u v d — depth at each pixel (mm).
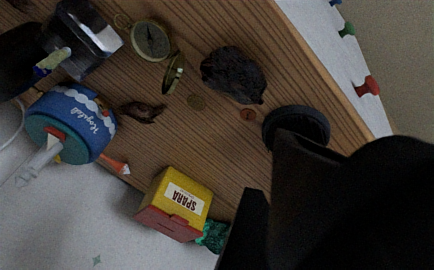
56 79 326
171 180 391
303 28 280
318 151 91
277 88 251
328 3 646
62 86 309
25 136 409
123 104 327
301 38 218
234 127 306
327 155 87
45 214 386
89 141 302
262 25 210
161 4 218
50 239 377
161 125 338
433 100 985
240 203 117
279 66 233
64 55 224
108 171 491
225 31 222
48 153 292
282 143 78
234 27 218
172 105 306
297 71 232
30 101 379
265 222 113
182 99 295
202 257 561
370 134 268
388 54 909
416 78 942
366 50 922
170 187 383
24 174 269
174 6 217
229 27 219
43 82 337
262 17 205
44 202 392
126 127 361
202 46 239
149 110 313
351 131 265
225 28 220
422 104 1011
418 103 1013
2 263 324
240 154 340
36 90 304
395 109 1063
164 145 369
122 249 448
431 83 938
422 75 927
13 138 366
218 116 300
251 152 331
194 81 271
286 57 225
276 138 96
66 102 292
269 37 216
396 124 1115
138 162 423
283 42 216
